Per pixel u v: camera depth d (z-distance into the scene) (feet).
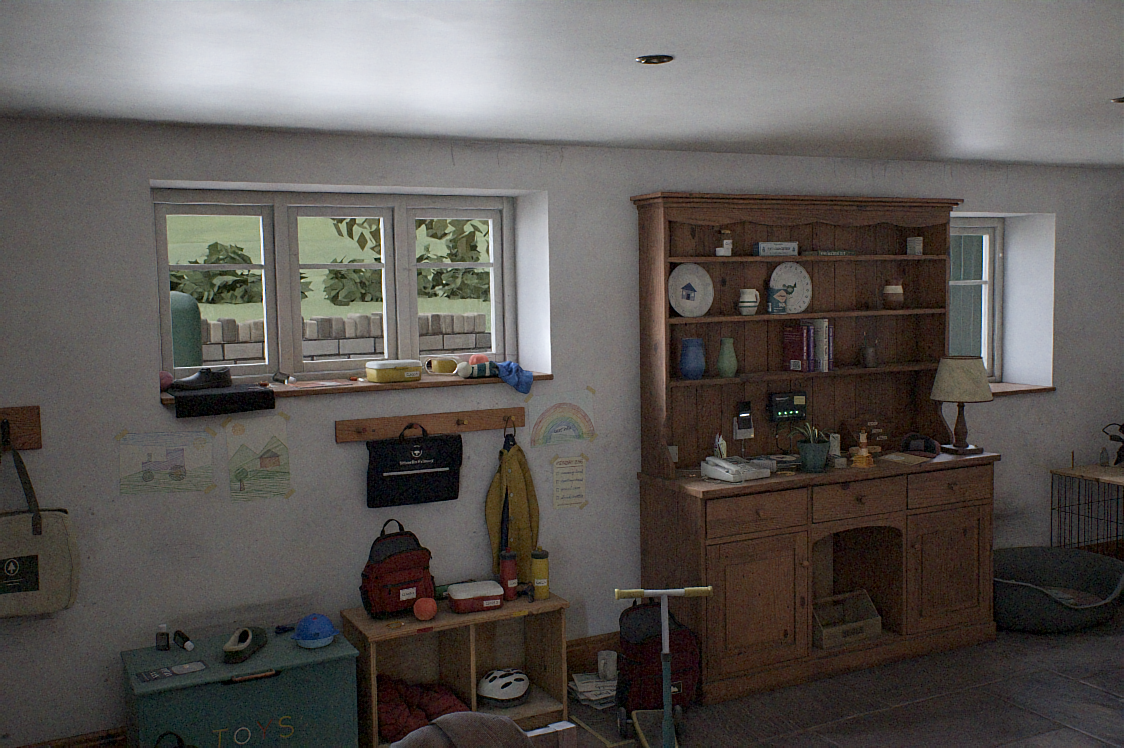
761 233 15.837
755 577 14.363
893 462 15.622
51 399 11.791
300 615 13.186
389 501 13.380
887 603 15.861
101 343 11.981
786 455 15.908
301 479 13.085
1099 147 15.995
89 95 10.190
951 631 16.032
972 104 11.663
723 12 7.408
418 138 13.464
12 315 11.571
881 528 15.884
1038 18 7.814
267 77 9.419
